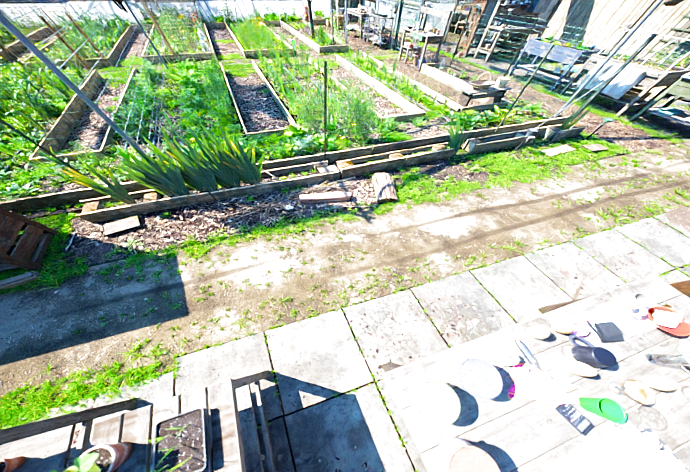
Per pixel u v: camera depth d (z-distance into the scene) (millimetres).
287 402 1444
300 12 9523
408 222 2451
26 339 1653
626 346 1011
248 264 2084
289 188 2785
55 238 2213
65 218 2391
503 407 865
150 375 1509
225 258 2120
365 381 1521
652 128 3960
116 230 2247
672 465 736
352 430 1363
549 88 5148
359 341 1681
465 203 2657
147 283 1949
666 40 5150
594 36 6124
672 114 3786
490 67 6084
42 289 1900
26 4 7422
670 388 839
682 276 2081
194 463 834
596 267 2127
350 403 1445
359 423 1384
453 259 2159
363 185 2827
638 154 3413
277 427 1366
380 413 1417
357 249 2215
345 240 2286
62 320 1743
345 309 1832
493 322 1785
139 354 1607
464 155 3322
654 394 834
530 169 3098
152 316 1775
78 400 1427
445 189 2813
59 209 2442
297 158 2889
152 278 1980
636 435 800
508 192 2798
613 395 896
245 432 1183
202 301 1857
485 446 795
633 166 3211
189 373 1534
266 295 1902
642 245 2284
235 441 902
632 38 5577
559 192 2821
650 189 2890
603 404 840
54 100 4027
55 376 1512
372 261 2128
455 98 4685
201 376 1524
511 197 2742
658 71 3650
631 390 878
